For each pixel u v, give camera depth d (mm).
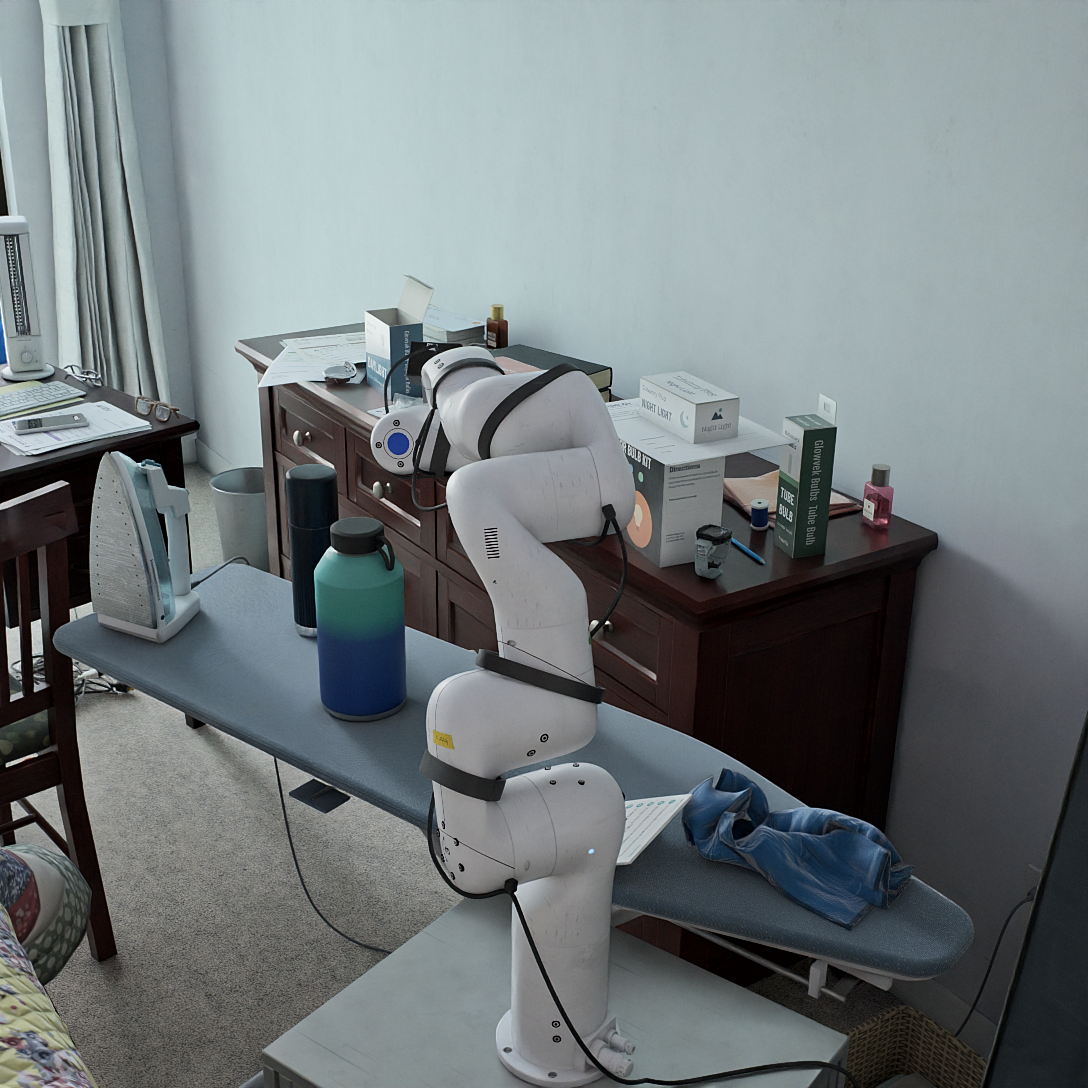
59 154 4449
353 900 2858
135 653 2127
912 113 2188
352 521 1912
